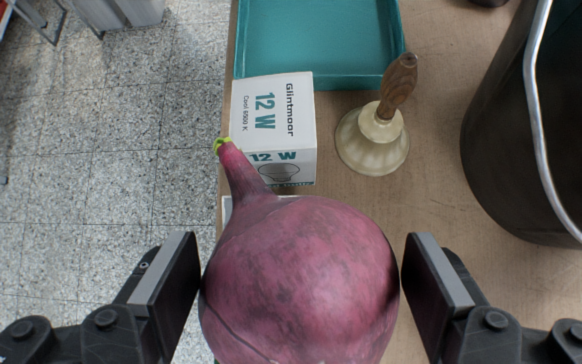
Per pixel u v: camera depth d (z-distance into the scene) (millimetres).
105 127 1363
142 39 1470
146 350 75
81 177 1311
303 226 102
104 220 1263
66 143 1353
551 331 66
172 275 90
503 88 239
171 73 1415
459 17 418
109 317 68
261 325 91
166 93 1391
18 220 1273
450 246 347
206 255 1219
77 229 1257
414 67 224
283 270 93
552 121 184
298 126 256
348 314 91
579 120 160
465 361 60
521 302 328
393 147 342
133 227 1253
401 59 224
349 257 96
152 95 1392
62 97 1412
